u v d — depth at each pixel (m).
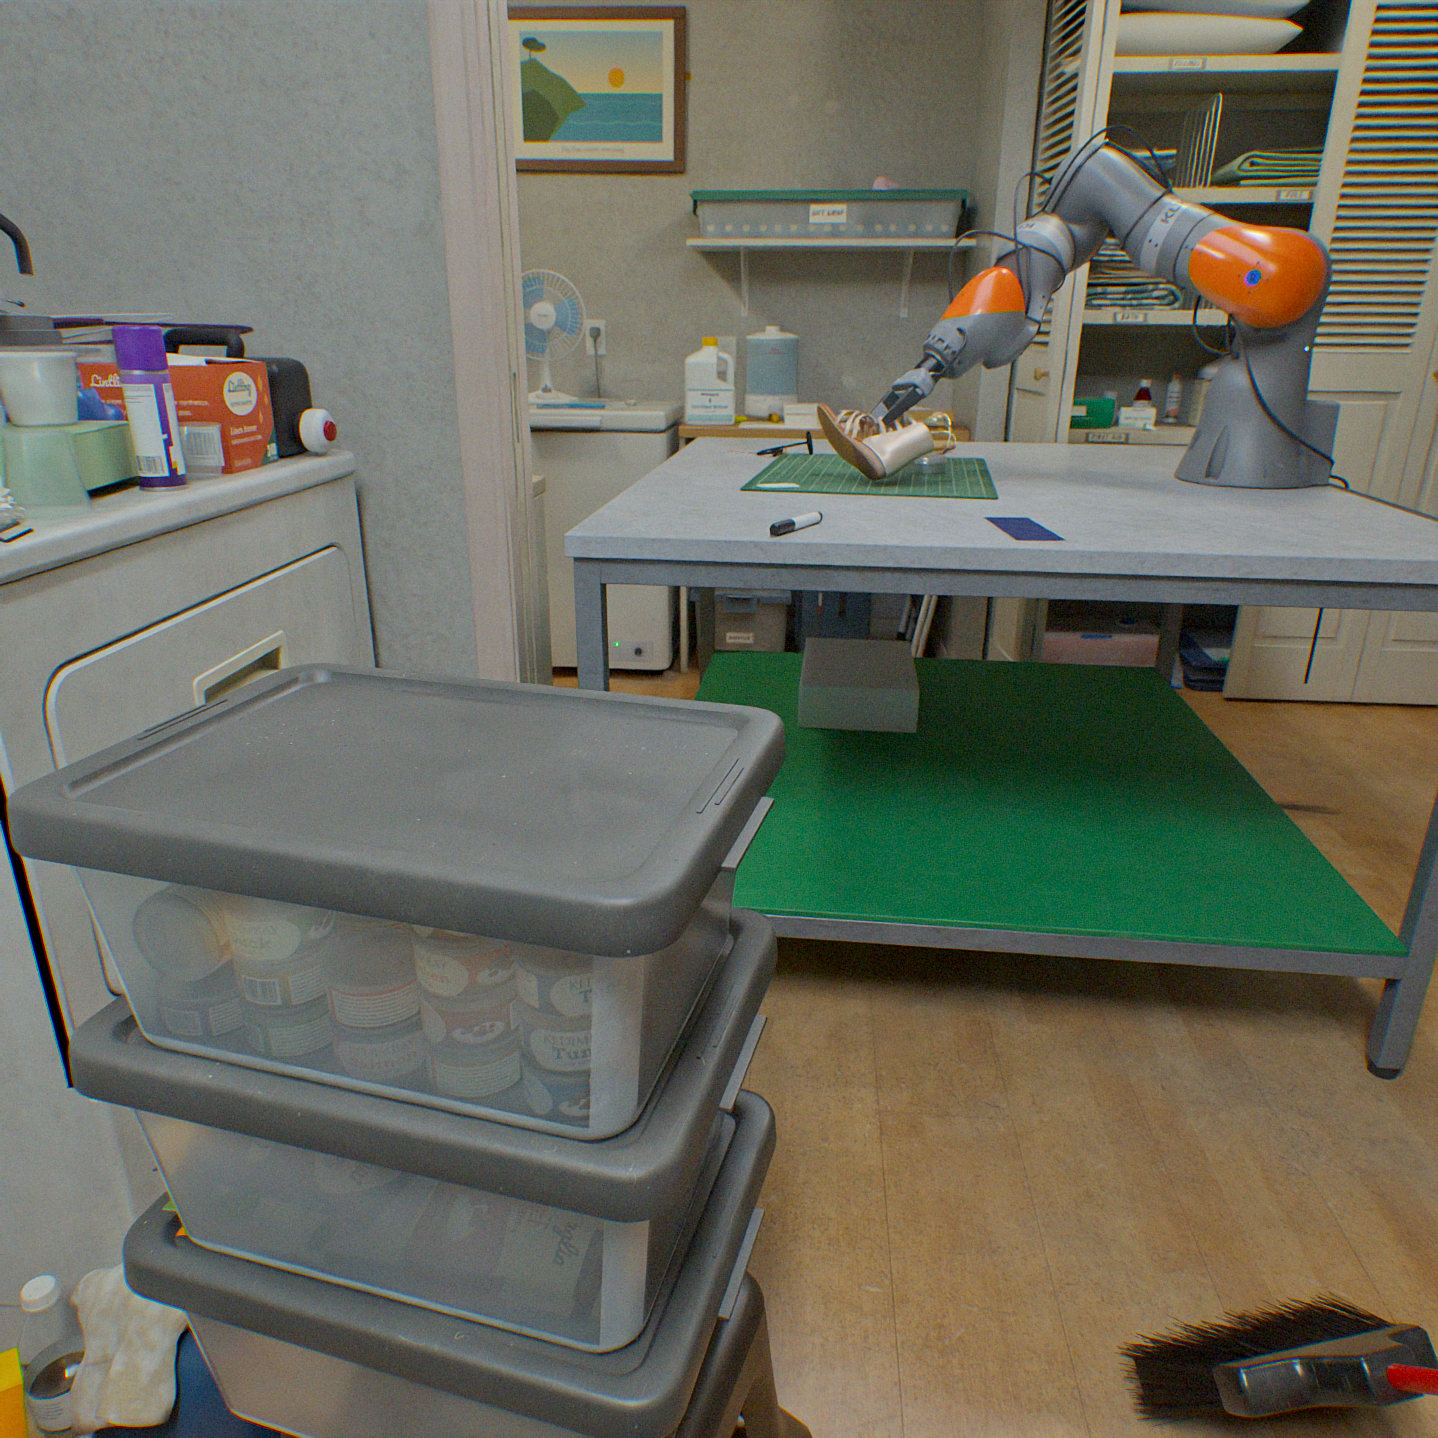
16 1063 0.986
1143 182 1.992
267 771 0.683
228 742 0.730
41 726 0.909
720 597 3.416
